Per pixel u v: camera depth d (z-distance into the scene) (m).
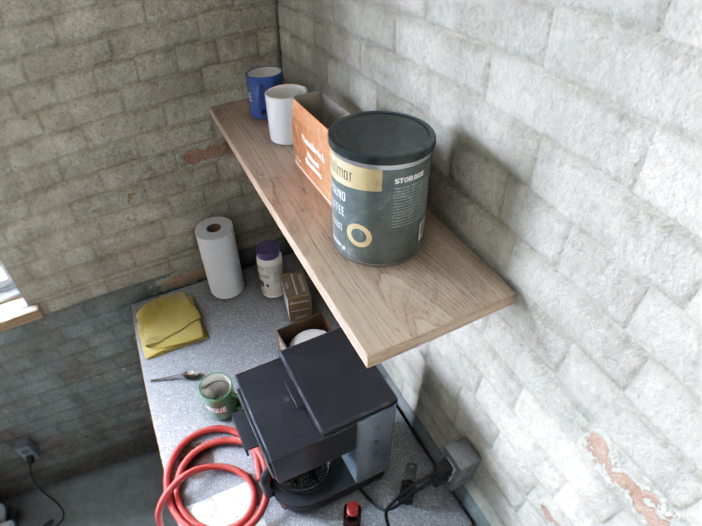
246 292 1.418
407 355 0.973
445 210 0.677
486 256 0.623
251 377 0.814
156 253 1.346
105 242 1.245
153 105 1.087
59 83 0.941
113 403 1.639
